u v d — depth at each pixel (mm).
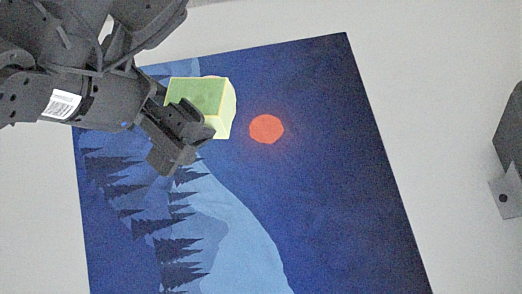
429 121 1024
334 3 1121
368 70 1063
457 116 1027
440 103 1037
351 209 959
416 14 1111
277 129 1015
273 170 985
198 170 985
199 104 759
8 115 555
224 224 949
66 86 619
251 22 1103
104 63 662
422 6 1119
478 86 1051
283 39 1089
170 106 681
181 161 663
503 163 980
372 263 925
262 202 963
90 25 604
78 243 937
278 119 1023
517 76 1059
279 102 1036
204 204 962
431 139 1010
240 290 908
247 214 955
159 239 939
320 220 952
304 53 1075
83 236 941
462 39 1090
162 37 660
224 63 1067
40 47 581
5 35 590
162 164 696
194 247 934
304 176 981
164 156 696
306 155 996
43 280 914
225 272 919
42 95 579
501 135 971
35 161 992
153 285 911
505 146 965
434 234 945
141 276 916
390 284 912
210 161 991
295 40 1086
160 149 689
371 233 944
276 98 1039
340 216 955
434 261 927
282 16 1109
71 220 952
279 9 1115
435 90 1048
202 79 773
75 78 621
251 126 1017
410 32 1096
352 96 1041
